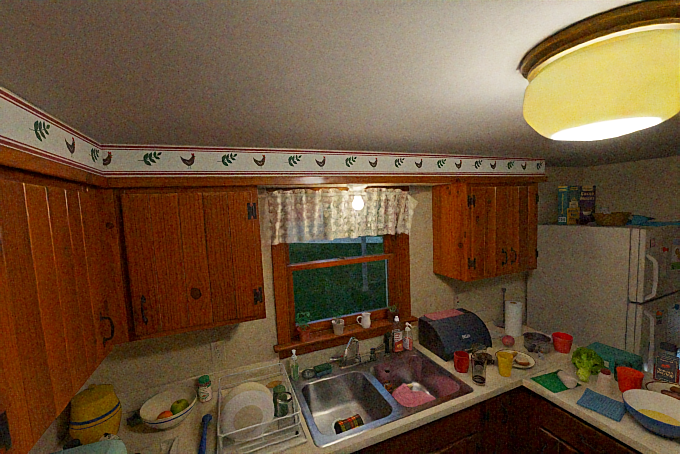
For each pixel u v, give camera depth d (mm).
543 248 2222
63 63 488
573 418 1293
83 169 869
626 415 1196
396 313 1865
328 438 1164
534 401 1486
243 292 1242
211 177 1144
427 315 1943
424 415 1271
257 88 637
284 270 1615
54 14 369
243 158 1197
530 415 1511
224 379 1525
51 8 358
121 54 473
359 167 1397
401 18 418
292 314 1716
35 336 616
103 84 575
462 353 1628
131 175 1054
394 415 1277
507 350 1757
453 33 461
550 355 1703
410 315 1957
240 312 1242
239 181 1184
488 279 2238
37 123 657
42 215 675
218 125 890
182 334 1456
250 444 1149
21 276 589
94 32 412
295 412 1241
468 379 1516
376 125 974
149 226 1096
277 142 1151
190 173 1127
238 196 1211
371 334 1853
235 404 1099
